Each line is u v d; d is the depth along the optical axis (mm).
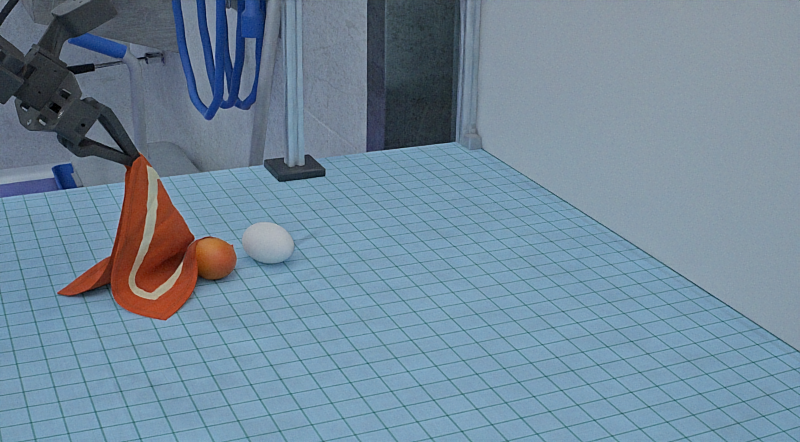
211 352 956
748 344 973
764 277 990
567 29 1238
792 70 915
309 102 1947
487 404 880
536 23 1299
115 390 893
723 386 904
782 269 966
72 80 945
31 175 3508
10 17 3297
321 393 895
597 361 946
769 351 960
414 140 1649
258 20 1971
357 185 1346
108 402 875
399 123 1629
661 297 1063
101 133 3553
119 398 881
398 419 859
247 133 2348
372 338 983
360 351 961
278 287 1079
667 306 1045
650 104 1116
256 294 1064
